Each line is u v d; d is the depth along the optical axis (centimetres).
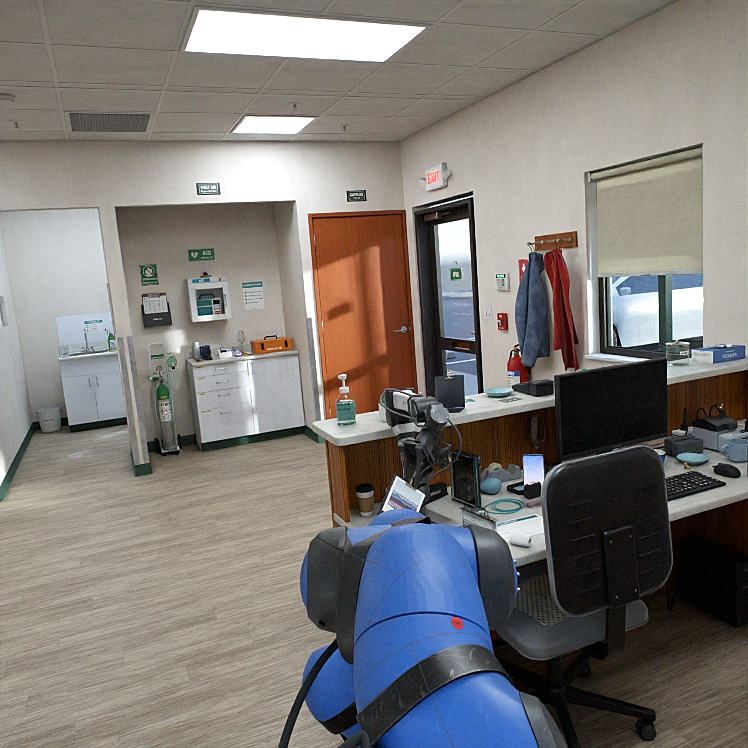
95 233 789.6
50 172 504.7
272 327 671.8
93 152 514.9
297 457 574.1
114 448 661.8
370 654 46.8
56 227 772.3
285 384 638.6
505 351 499.5
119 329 537.1
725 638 260.7
